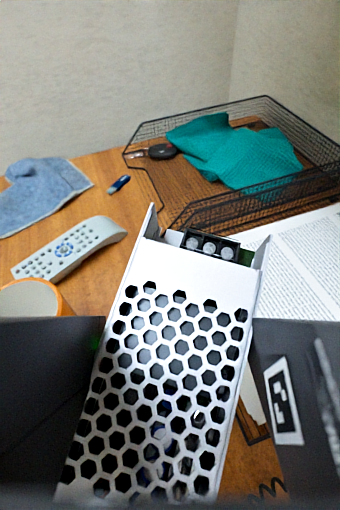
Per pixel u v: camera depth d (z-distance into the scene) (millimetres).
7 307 267
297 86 484
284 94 521
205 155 495
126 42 552
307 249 365
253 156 475
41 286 264
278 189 376
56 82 563
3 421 50
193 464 98
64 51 529
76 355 88
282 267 350
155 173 498
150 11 528
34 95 567
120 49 558
